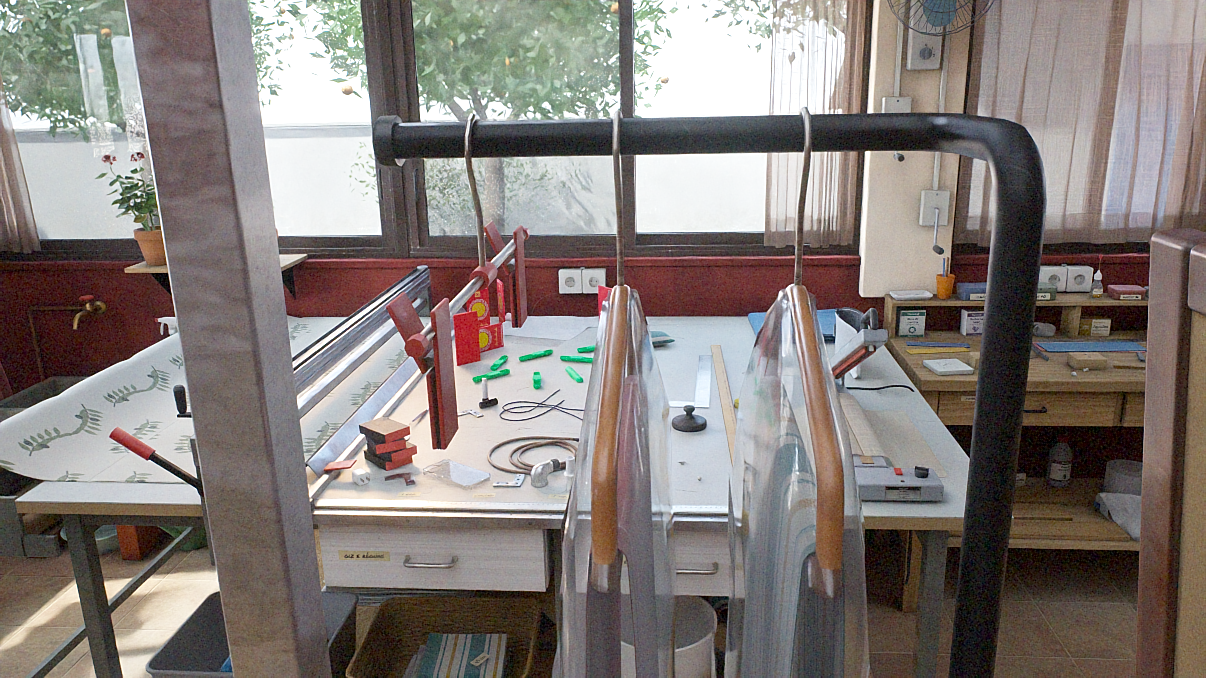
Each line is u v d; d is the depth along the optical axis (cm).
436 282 336.1
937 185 305.3
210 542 184.1
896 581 313.2
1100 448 332.7
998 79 295.0
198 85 49.8
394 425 203.7
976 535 40.8
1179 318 52.3
